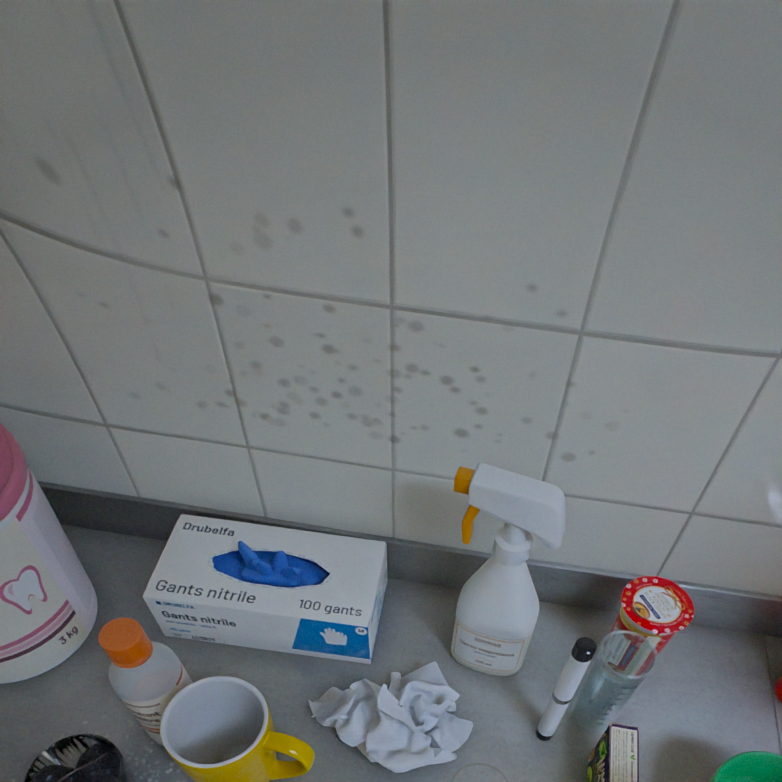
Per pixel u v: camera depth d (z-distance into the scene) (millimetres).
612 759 540
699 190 393
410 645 681
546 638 694
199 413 583
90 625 664
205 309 497
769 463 531
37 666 627
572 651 501
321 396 546
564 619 709
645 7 355
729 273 421
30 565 551
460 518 640
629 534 622
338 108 390
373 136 395
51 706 622
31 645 602
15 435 647
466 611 592
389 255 441
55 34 411
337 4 369
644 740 633
